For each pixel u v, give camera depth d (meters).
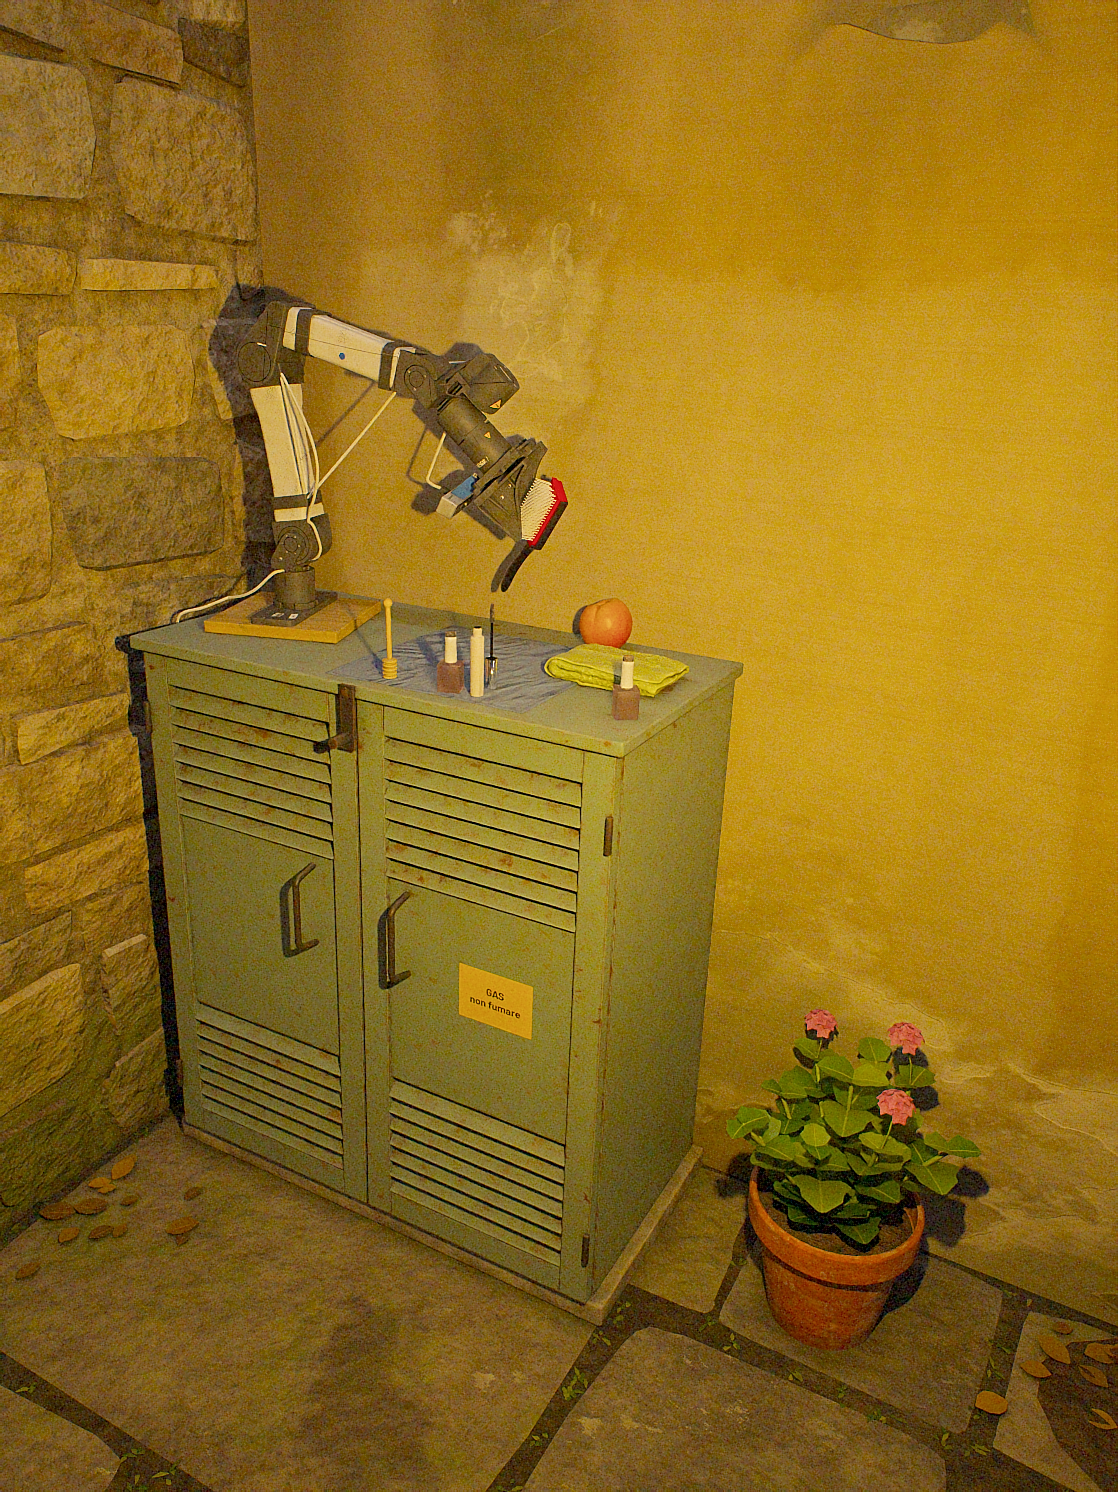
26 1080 1.859
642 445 1.734
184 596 1.941
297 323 1.669
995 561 1.546
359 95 1.789
